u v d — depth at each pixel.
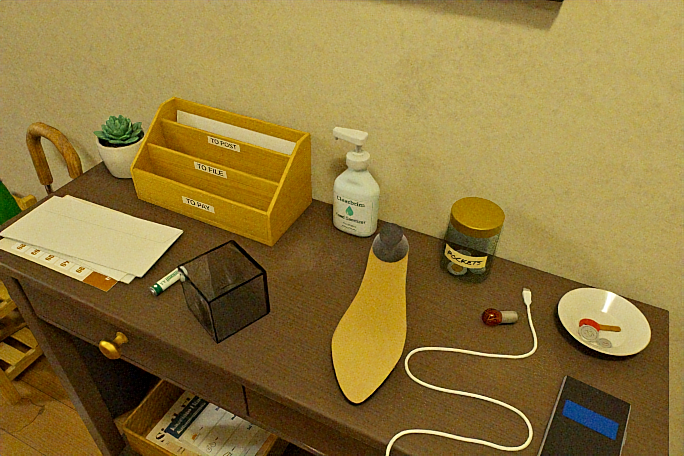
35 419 1.409
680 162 0.592
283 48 0.740
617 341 0.641
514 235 0.750
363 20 0.662
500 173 0.702
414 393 0.588
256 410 0.682
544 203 0.699
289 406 0.591
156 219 0.816
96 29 0.884
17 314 1.542
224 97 0.844
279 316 0.671
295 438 0.678
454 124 0.690
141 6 0.811
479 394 0.589
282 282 0.717
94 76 0.956
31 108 1.107
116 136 0.859
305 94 0.769
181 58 0.837
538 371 0.615
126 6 0.824
